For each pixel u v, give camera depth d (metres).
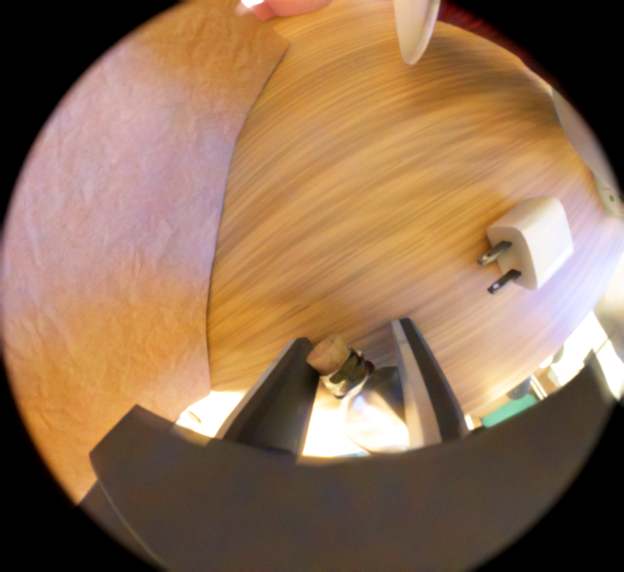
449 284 0.072
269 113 0.068
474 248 0.064
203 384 0.120
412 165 0.062
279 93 0.063
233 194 0.085
